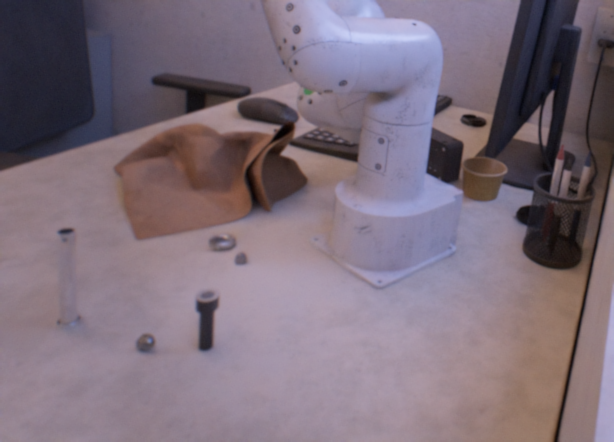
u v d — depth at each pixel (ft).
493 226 2.633
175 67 4.966
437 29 4.420
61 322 1.601
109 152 2.664
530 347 1.873
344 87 1.847
